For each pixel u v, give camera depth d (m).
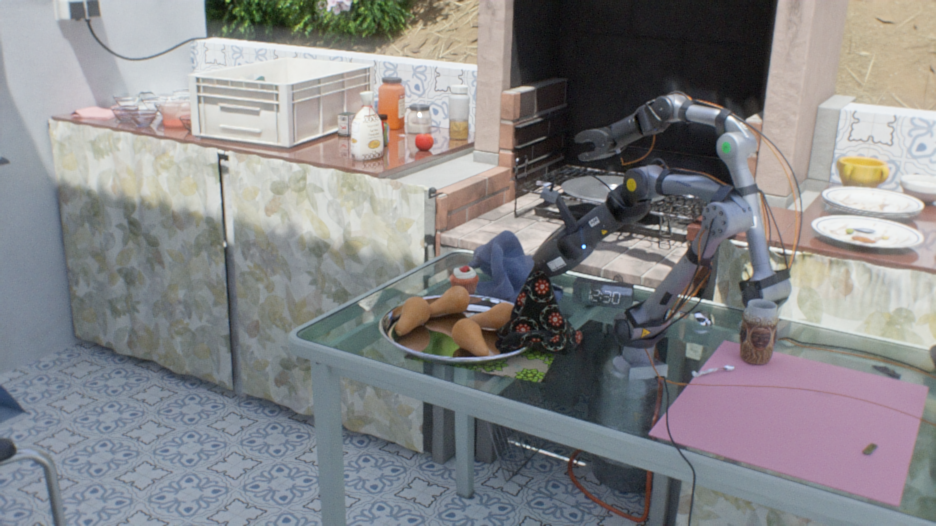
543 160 3.371
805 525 2.459
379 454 3.133
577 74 3.432
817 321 2.292
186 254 3.385
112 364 3.725
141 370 3.682
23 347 3.681
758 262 2.184
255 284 3.247
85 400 3.435
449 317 2.258
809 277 2.274
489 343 2.119
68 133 3.527
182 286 3.447
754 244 2.185
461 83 3.487
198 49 4.114
